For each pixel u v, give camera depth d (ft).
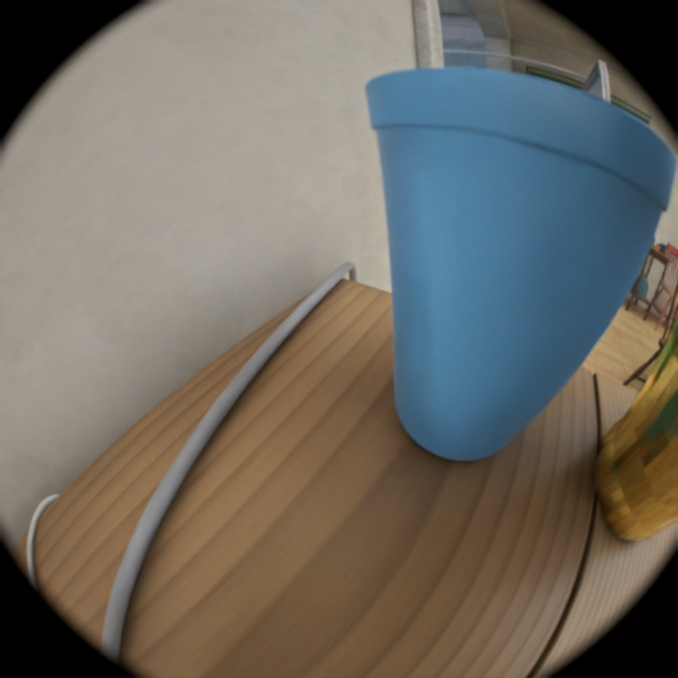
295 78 0.339
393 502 0.237
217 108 0.273
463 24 3.537
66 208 0.170
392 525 0.218
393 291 0.204
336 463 0.275
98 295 0.257
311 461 0.278
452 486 0.244
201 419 0.318
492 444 0.214
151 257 0.311
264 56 0.263
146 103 0.183
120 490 0.221
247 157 0.367
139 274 0.304
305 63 0.330
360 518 0.226
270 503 0.238
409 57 0.544
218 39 0.183
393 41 0.449
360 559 0.192
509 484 0.233
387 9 0.339
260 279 0.513
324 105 0.430
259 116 0.339
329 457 0.281
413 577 0.173
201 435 0.276
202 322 0.434
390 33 0.419
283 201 0.478
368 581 0.174
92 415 0.283
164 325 0.370
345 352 0.413
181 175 0.292
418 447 0.285
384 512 0.229
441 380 0.194
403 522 0.219
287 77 0.326
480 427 0.196
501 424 0.185
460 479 0.249
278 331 0.420
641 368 2.412
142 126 0.201
